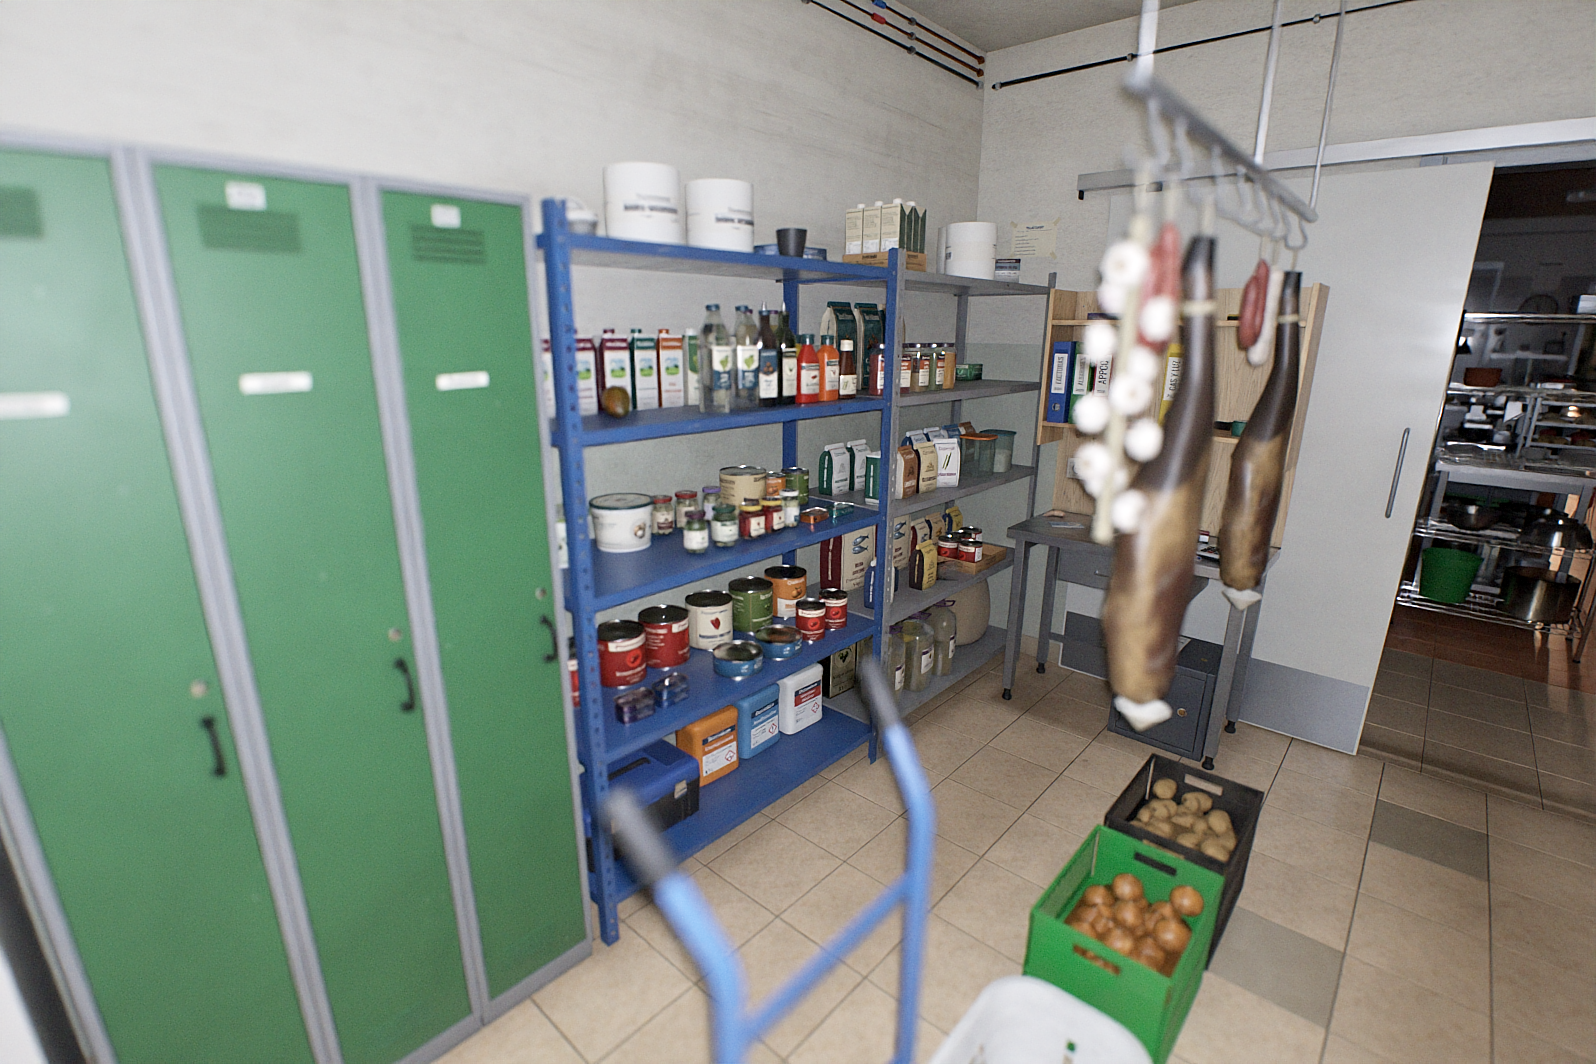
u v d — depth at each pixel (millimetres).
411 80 1586
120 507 1025
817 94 2499
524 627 1548
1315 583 2734
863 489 2846
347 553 1263
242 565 1150
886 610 2605
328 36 1458
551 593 1582
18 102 1160
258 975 1277
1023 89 3134
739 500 2350
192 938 1189
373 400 1248
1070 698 3228
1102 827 1871
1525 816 2408
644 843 641
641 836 642
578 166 1914
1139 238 963
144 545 1053
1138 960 1602
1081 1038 1451
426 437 1326
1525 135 2118
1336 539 2662
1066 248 3152
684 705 2016
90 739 1046
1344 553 2654
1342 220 2465
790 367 2122
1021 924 1986
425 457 1331
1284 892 2092
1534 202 6280
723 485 2366
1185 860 1800
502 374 1409
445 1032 1587
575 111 1878
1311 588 2746
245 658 1177
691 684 2136
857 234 2426
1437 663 3565
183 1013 1198
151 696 1092
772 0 2278
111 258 968
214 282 1056
